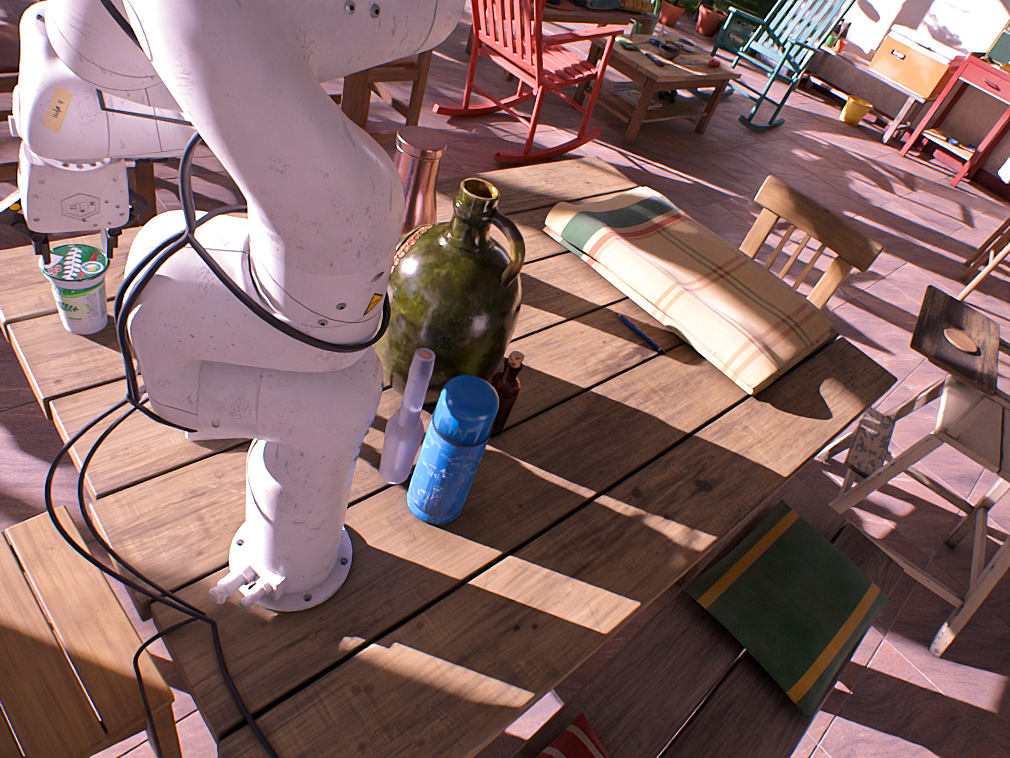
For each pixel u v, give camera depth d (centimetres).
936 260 407.6
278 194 30.2
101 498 70.1
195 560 67.7
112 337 85.1
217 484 74.6
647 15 463.4
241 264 39.0
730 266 136.8
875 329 316.5
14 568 91.4
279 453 54.6
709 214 356.3
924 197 496.4
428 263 77.7
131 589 63.8
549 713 143.5
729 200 378.5
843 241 168.3
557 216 131.7
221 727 57.6
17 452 151.0
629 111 393.6
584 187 156.2
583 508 87.2
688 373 115.0
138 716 83.3
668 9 648.0
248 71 25.8
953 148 540.2
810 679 108.9
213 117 27.2
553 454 92.5
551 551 80.9
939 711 171.3
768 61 639.8
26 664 83.6
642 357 114.6
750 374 113.5
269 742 57.9
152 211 213.8
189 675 59.8
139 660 87.9
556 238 133.3
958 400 179.9
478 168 318.1
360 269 36.4
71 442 54.4
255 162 28.5
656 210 145.2
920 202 484.2
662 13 655.2
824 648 112.6
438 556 76.0
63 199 67.3
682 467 97.9
